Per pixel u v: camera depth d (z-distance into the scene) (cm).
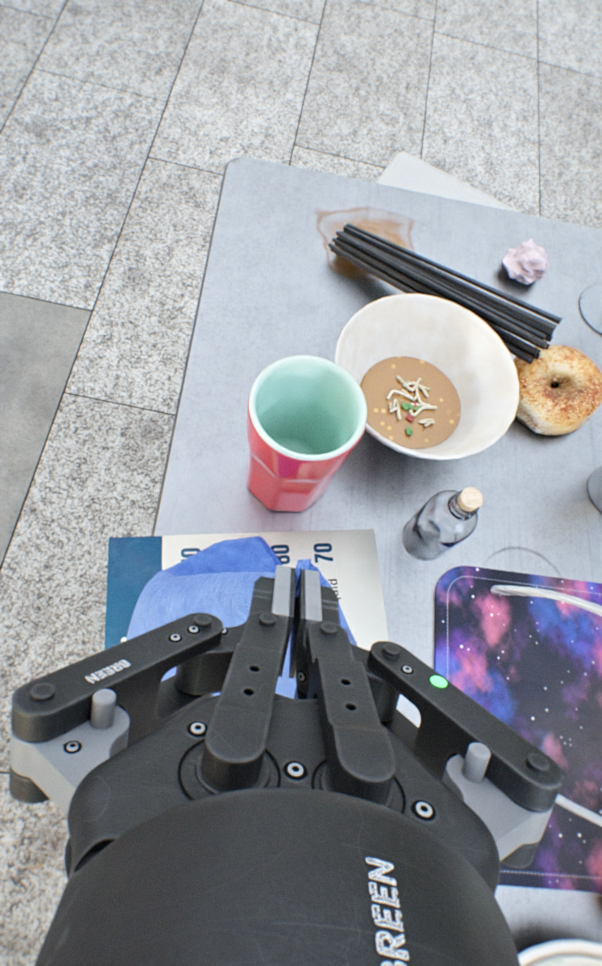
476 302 53.6
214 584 28.9
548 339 53.5
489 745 14.2
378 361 54.2
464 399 53.7
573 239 66.9
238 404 52.4
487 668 46.8
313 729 13.8
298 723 13.9
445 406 53.6
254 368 54.1
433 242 63.3
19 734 12.8
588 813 40.1
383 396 53.0
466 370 53.6
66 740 13.0
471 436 50.2
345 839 8.0
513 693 46.4
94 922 7.6
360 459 52.3
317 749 13.2
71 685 13.6
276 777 12.3
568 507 53.9
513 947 8.7
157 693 15.3
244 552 46.0
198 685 16.8
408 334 53.7
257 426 38.5
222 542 45.6
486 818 13.1
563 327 61.8
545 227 66.9
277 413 46.4
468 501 41.1
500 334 53.1
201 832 8.2
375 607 47.4
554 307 62.6
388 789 11.9
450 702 15.5
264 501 48.3
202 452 50.2
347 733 12.6
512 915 41.1
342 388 42.1
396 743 13.9
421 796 12.5
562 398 54.1
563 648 48.5
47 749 12.7
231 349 54.4
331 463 39.5
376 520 50.4
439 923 7.5
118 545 46.0
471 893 8.4
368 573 48.3
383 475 52.1
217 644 16.8
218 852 7.8
